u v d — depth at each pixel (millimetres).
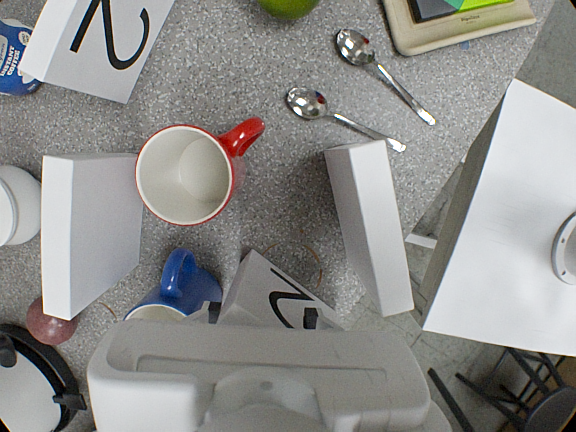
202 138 314
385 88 312
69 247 212
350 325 1353
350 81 311
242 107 315
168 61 306
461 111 317
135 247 331
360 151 199
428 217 1262
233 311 220
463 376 1374
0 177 269
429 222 1266
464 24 290
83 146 321
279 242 343
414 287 503
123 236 298
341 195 276
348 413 142
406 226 340
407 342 1373
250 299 240
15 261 347
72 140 320
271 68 308
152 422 135
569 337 453
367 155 200
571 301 439
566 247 407
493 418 1480
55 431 374
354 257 290
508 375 1424
